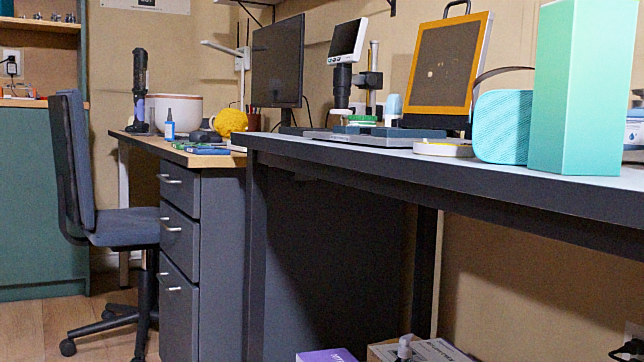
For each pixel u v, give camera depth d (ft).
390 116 4.137
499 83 4.580
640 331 3.535
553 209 1.656
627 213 1.451
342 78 5.272
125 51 9.412
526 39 4.322
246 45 9.632
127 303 8.172
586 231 1.717
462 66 3.257
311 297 5.108
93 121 9.319
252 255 4.288
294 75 6.590
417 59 3.627
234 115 7.192
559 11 1.740
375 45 5.412
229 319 4.778
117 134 7.709
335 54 5.407
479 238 4.816
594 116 1.724
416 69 3.620
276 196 4.838
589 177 1.703
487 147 2.062
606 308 3.761
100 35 9.213
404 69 5.734
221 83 10.197
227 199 4.646
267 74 7.422
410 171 2.277
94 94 9.276
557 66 1.748
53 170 7.928
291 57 6.665
